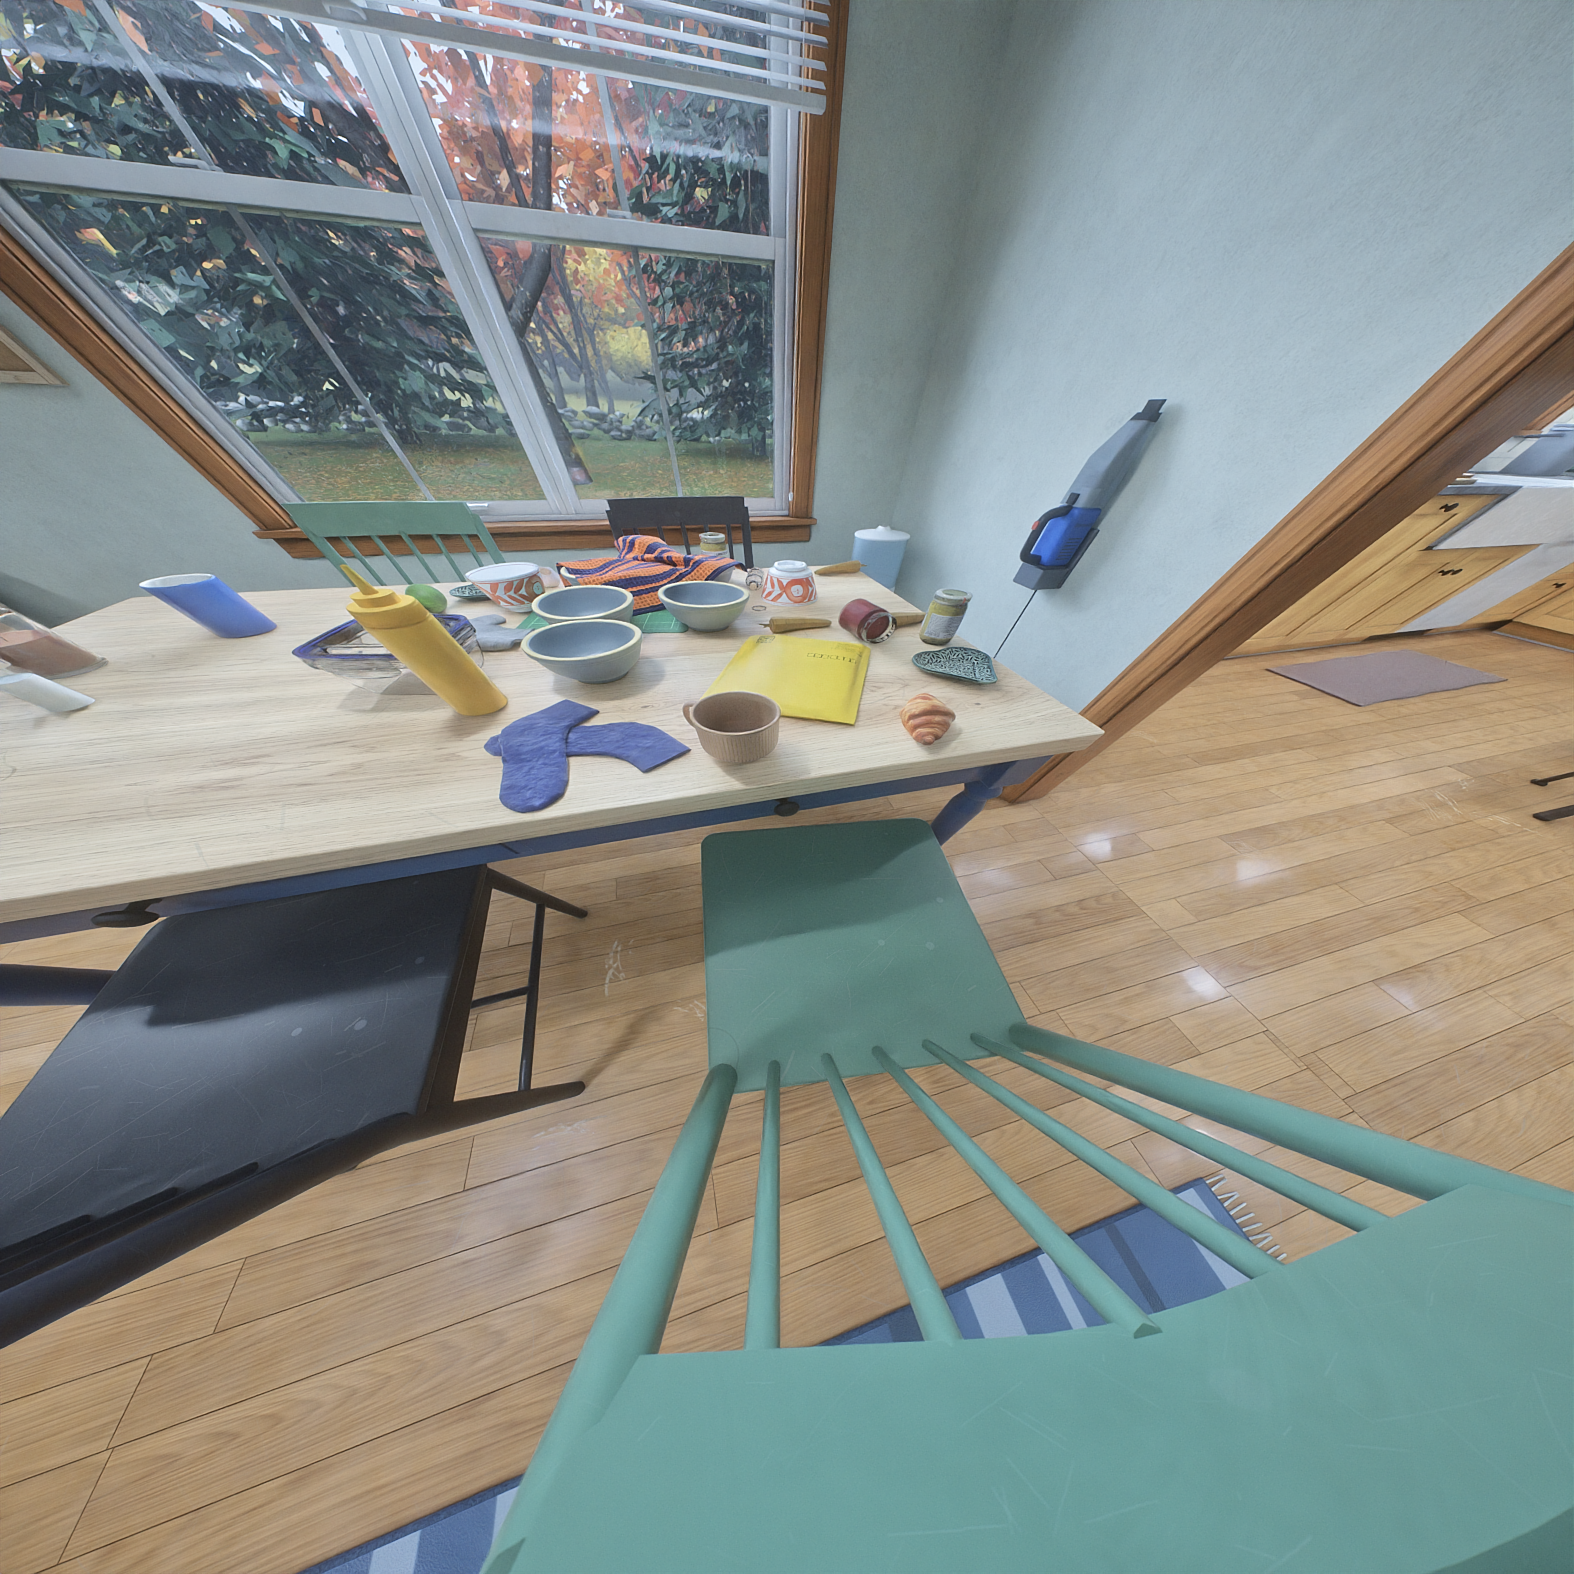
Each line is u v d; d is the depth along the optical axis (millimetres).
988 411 1012
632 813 382
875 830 686
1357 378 502
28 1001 487
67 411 890
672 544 1412
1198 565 697
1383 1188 655
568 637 540
